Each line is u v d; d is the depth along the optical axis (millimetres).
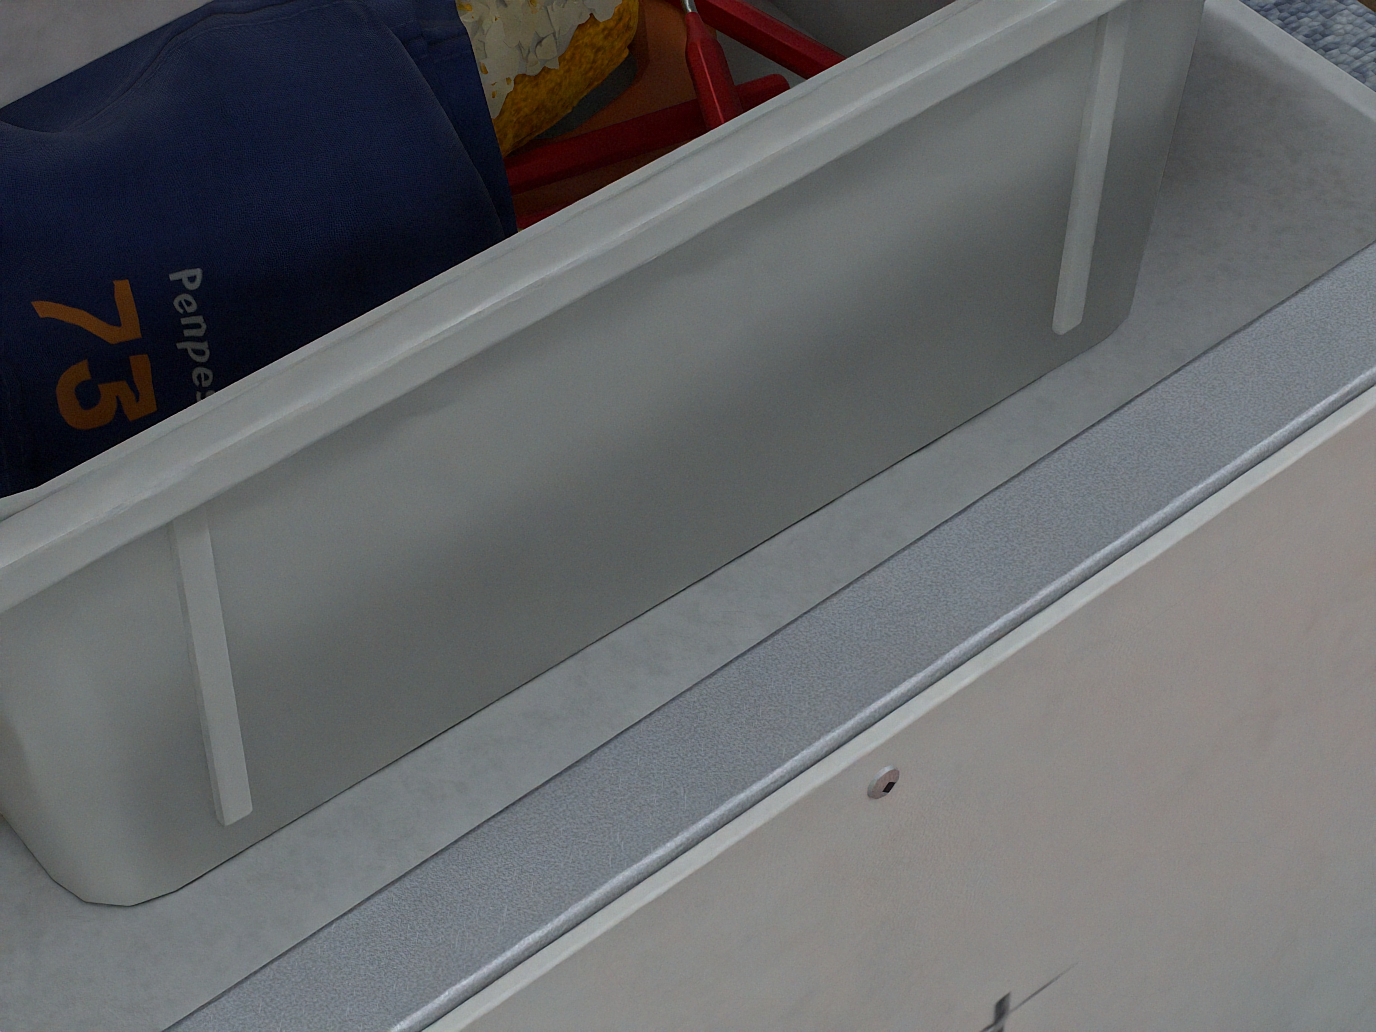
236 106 784
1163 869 655
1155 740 618
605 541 766
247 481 665
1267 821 676
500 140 849
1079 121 777
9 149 770
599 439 736
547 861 531
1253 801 665
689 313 726
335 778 759
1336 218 885
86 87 813
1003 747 578
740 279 730
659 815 537
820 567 809
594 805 538
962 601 565
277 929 742
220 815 735
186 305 791
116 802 713
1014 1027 653
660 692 784
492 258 668
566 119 917
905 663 556
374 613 725
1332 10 1127
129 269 786
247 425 639
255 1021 512
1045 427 838
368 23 803
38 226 771
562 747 774
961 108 741
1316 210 888
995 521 577
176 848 737
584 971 528
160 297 791
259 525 677
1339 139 906
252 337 793
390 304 660
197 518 658
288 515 681
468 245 787
